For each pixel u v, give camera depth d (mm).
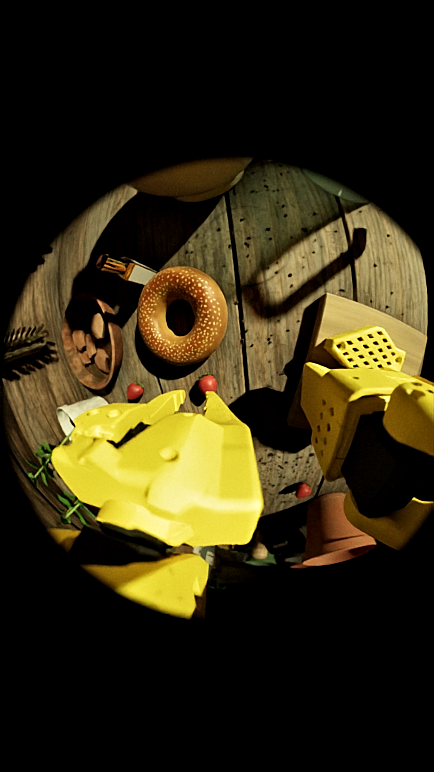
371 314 109
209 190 83
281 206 95
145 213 111
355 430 50
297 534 288
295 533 293
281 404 180
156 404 87
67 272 154
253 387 178
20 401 121
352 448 52
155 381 202
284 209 96
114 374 193
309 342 147
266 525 292
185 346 139
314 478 221
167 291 123
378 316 107
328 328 124
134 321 173
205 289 116
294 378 165
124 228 121
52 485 167
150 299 126
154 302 129
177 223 117
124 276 108
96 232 122
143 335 142
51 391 184
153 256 136
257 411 190
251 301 142
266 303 141
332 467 61
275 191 87
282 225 105
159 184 55
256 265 127
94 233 123
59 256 139
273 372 167
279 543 370
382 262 94
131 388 187
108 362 197
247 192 92
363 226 82
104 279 154
